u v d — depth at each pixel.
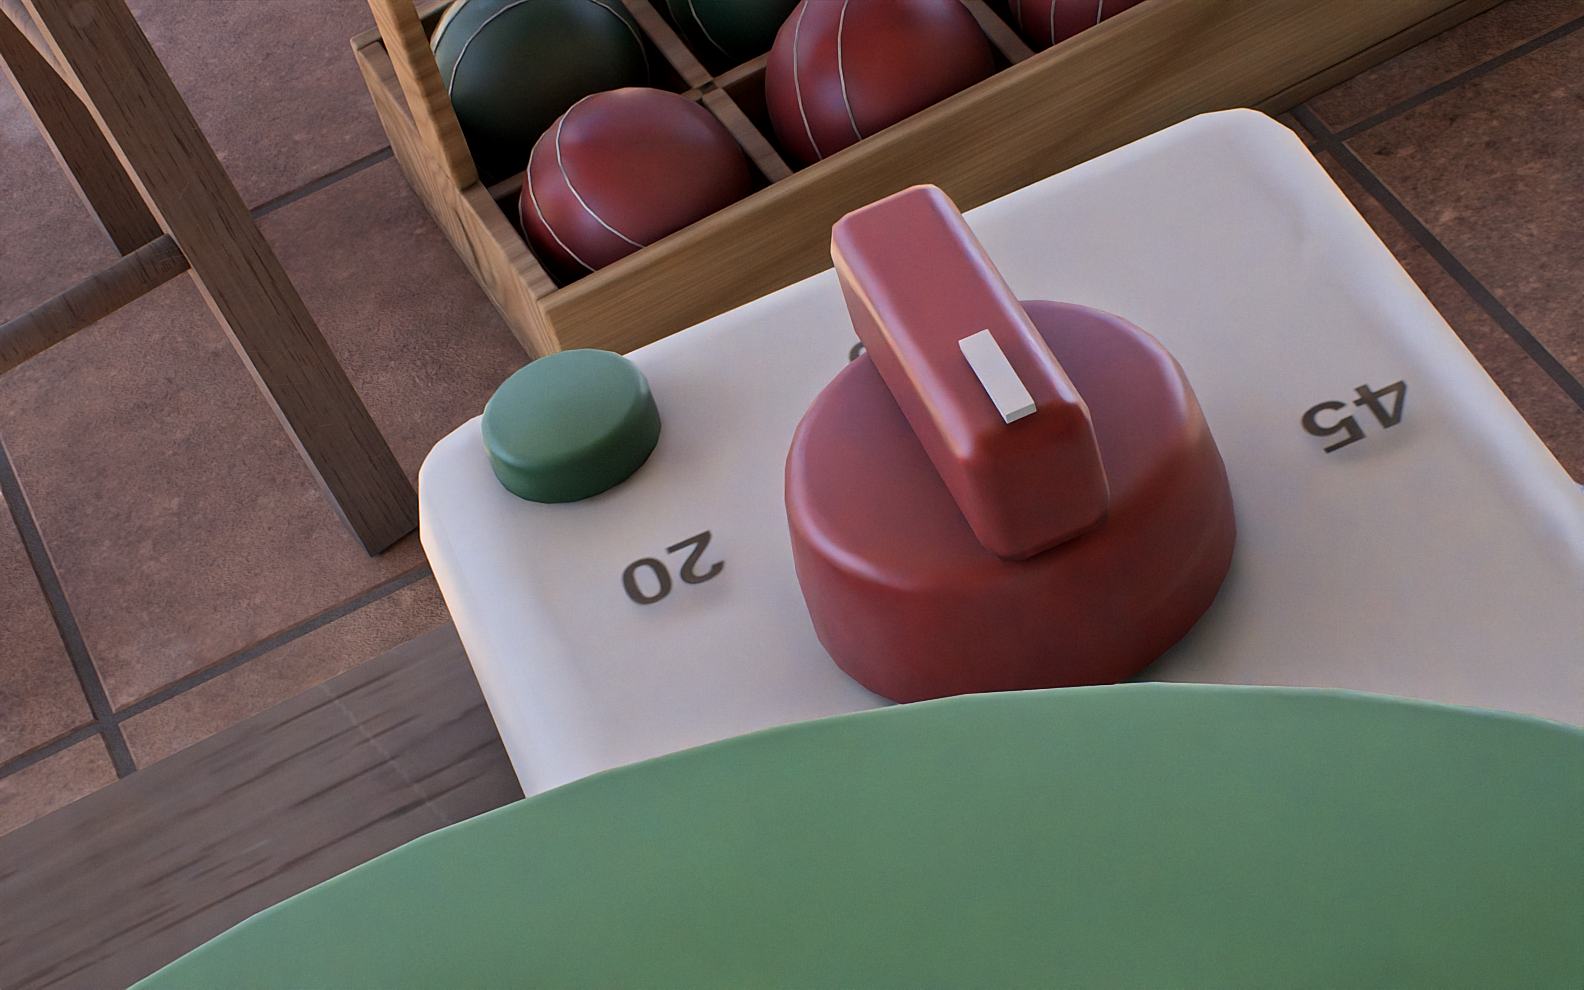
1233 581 0.258
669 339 0.293
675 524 0.276
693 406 0.285
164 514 1.775
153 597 1.734
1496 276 1.672
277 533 1.746
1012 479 0.239
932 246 0.253
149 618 1.724
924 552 0.248
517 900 0.135
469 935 0.134
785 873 0.133
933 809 0.133
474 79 1.794
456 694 0.304
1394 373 0.269
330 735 0.304
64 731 1.683
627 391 0.281
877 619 0.251
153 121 1.569
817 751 0.137
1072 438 0.239
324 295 1.867
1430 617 0.251
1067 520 0.243
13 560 1.777
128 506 1.786
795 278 1.720
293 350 1.648
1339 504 0.261
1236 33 1.749
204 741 0.307
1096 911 0.128
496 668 0.273
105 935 0.294
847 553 0.250
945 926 0.129
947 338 0.246
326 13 2.047
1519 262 1.675
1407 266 1.691
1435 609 0.252
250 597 1.718
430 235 1.881
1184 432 0.251
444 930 0.135
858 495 0.254
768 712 0.260
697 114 1.725
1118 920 0.128
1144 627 0.251
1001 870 0.131
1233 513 0.260
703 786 0.137
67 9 1.530
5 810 1.656
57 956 0.294
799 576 0.260
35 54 1.816
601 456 0.278
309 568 1.723
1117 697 0.135
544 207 1.714
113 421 1.835
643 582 0.272
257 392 1.824
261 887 0.294
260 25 2.055
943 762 0.135
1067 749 0.134
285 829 0.298
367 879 0.138
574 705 0.265
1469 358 0.272
